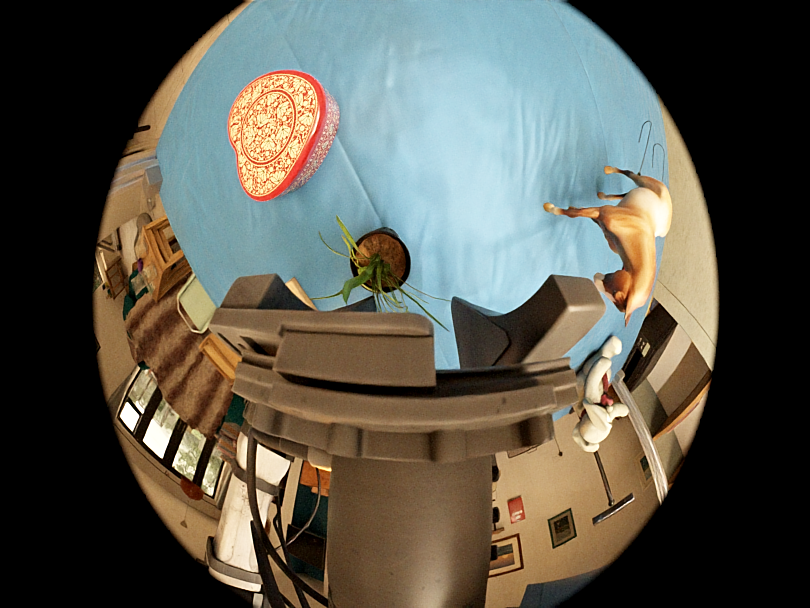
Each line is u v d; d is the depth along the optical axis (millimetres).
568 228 190
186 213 152
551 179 161
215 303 242
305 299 231
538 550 683
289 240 199
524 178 165
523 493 1310
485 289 239
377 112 136
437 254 214
